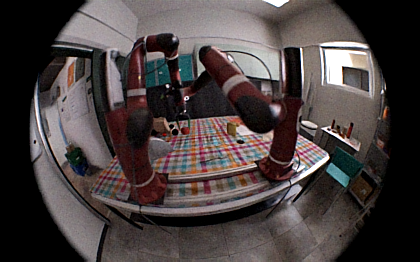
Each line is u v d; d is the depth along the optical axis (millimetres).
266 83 2167
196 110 1501
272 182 401
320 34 543
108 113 219
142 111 305
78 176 885
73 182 660
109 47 654
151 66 1308
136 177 301
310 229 379
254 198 377
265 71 1744
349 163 312
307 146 661
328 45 543
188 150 780
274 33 1578
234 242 563
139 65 354
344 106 706
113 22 454
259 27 1513
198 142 889
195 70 1886
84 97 784
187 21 1345
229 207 355
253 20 1415
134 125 270
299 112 316
